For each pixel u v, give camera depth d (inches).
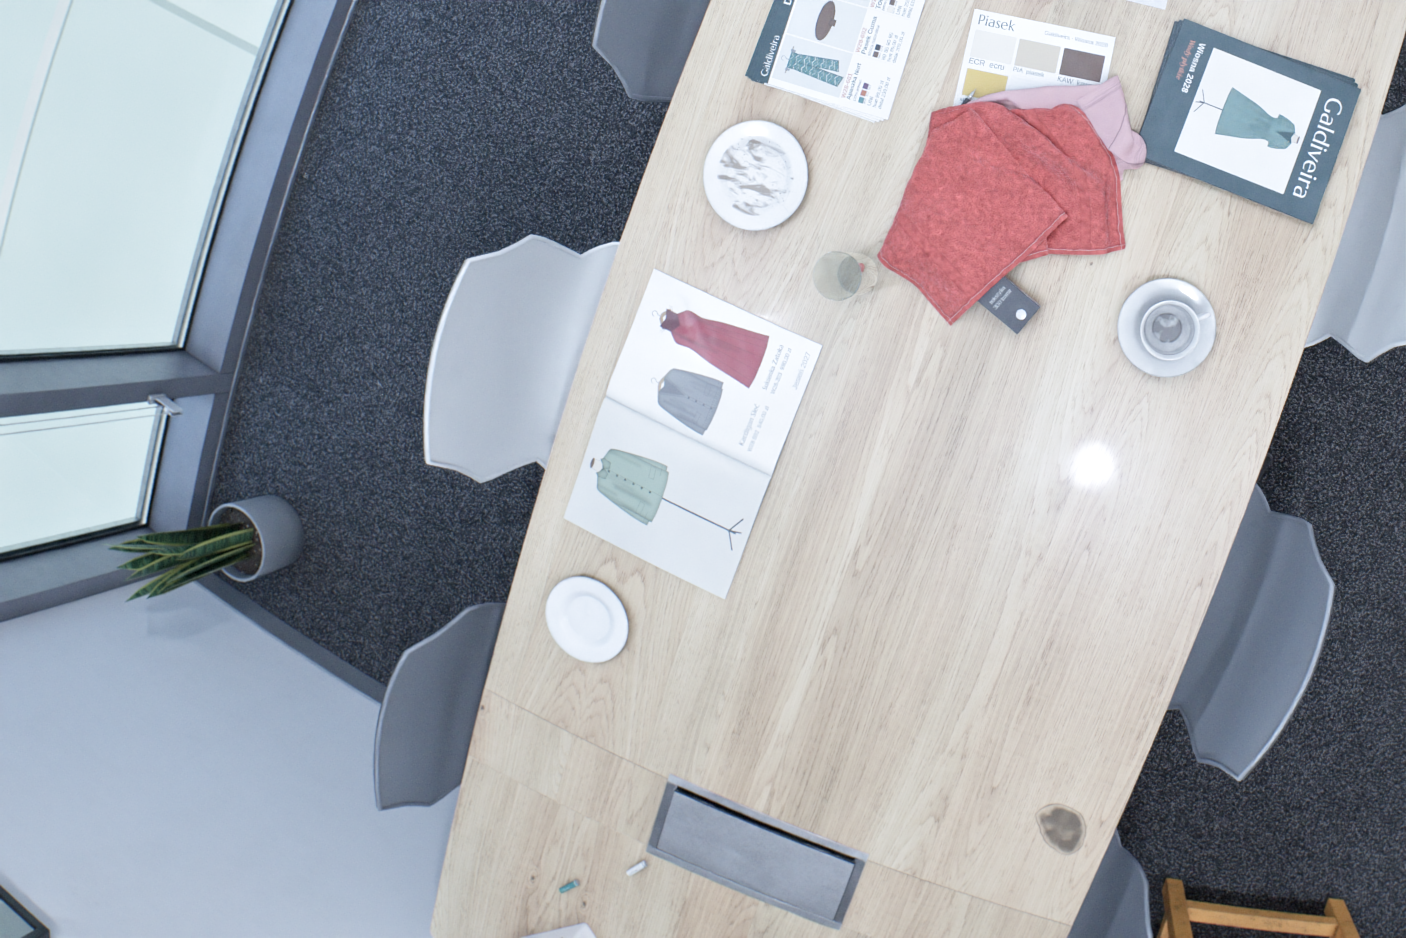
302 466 88.52
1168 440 61.13
